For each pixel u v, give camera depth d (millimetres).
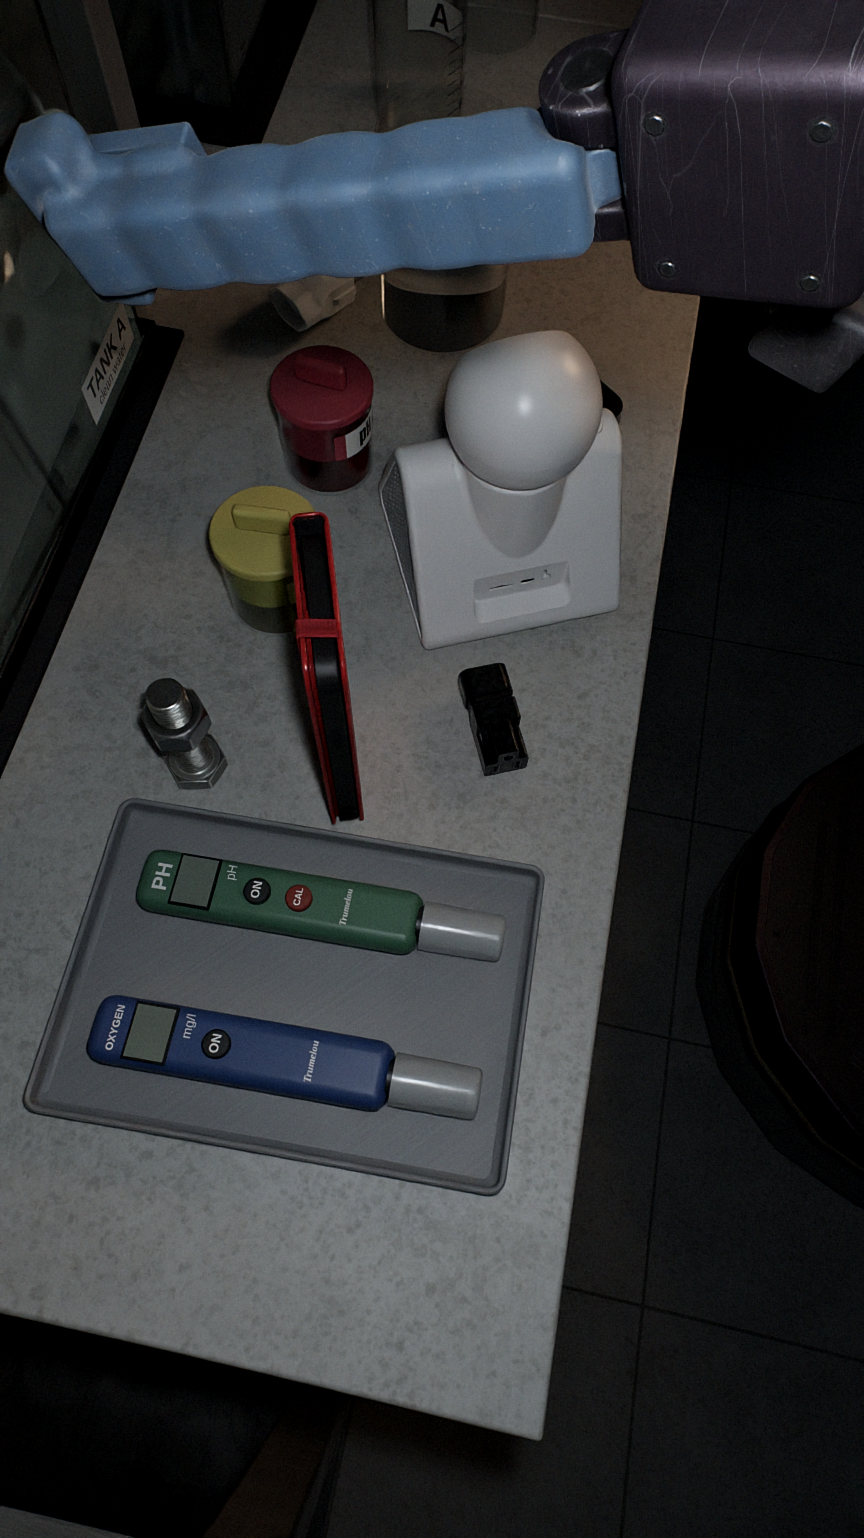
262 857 549
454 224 195
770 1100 1118
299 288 683
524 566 575
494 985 523
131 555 630
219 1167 488
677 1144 1214
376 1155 489
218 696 592
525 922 537
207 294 721
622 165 181
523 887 545
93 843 553
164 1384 934
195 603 617
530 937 529
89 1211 479
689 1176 1200
